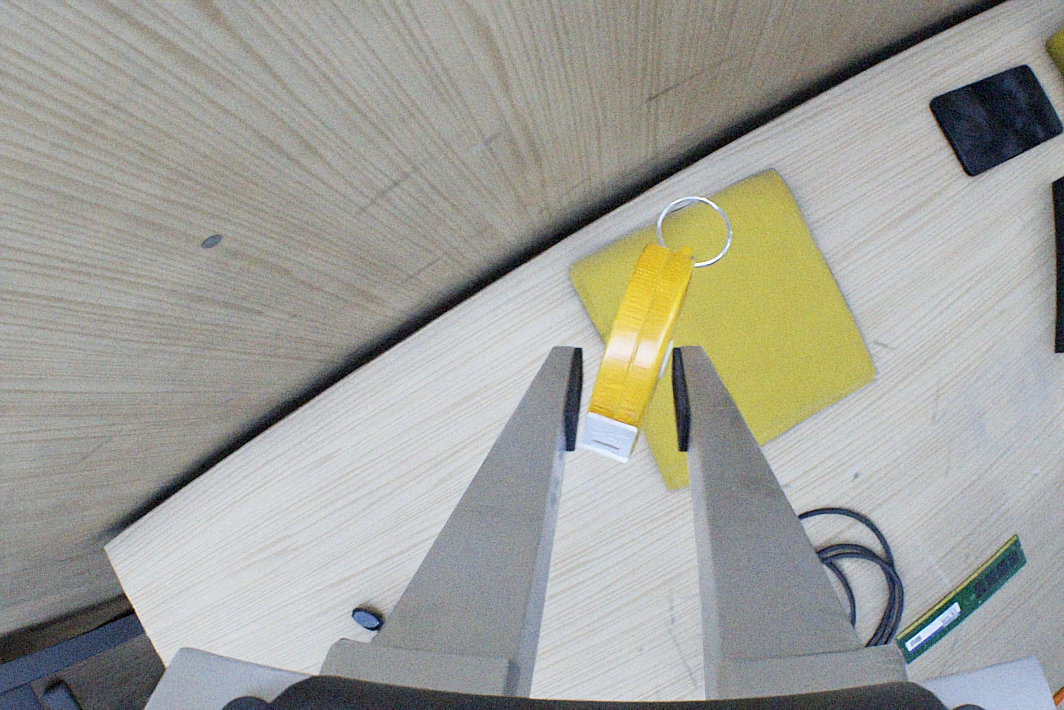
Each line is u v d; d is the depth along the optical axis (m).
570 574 0.467
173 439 0.421
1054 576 0.406
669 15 0.256
